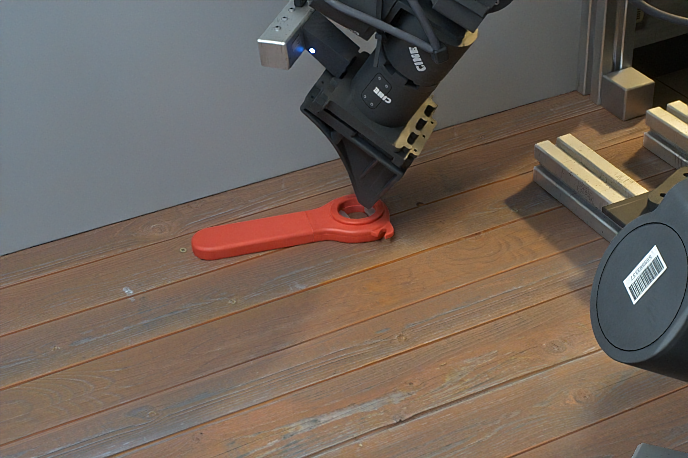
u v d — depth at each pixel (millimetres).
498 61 1271
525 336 1001
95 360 999
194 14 1095
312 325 1024
